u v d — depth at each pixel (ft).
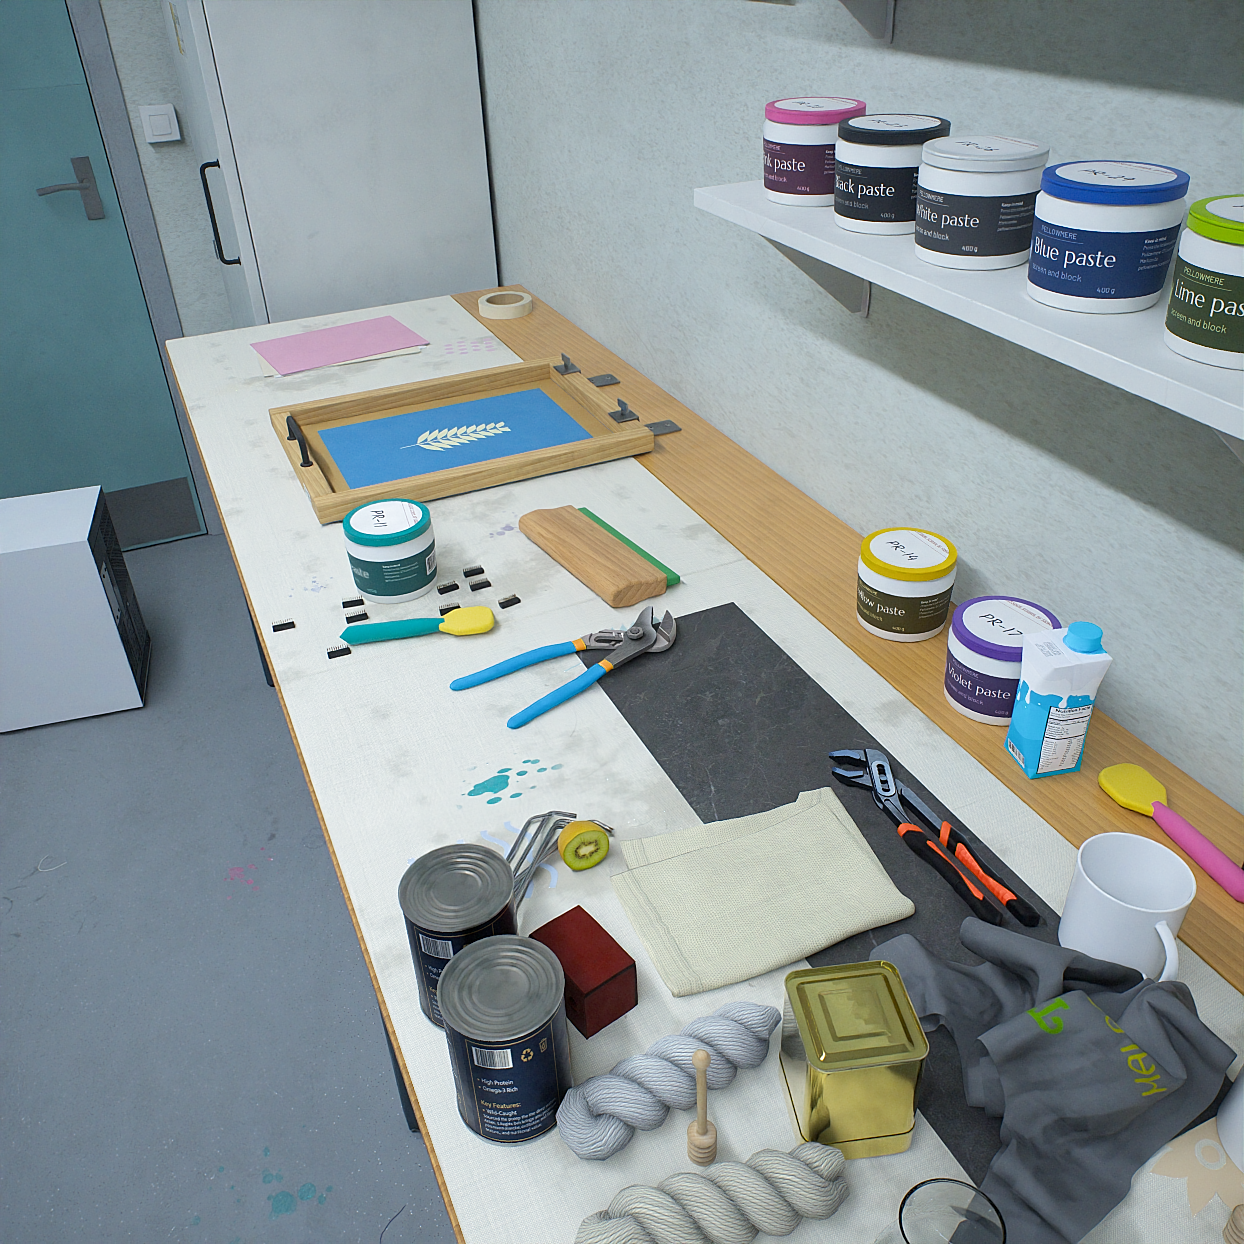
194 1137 5.653
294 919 6.852
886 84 4.038
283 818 7.617
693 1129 2.474
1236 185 2.896
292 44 7.286
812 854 3.231
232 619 9.782
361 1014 6.248
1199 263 2.481
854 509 4.940
